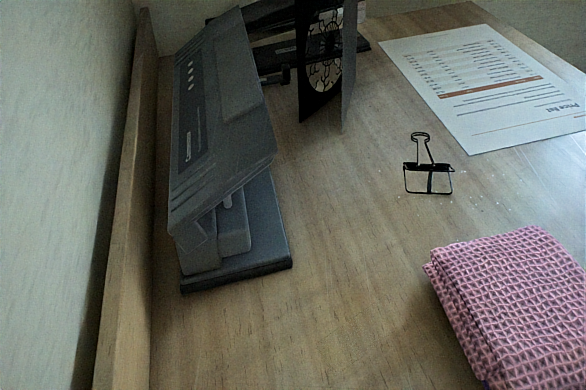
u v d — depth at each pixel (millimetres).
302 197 453
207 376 318
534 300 316
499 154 485
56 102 295
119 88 506
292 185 468
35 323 218
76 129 328
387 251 393
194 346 336
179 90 485
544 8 937
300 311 353
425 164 465
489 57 654
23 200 225
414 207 432
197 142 386
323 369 317
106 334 261
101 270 335
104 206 370
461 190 446
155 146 529
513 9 917
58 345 240
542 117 531
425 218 420
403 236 405
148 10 682
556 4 940
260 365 322
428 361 316
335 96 599
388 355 321
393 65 655
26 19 266
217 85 433
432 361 316
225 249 360
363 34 745
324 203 444
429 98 578
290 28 644
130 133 421
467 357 300
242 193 389
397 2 839
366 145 512
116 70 505
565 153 480
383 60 669
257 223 408
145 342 323
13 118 228
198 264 361
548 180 450
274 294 367
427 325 337
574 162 468
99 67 428
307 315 350
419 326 337
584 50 1026
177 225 335
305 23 500
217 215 369
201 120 407
